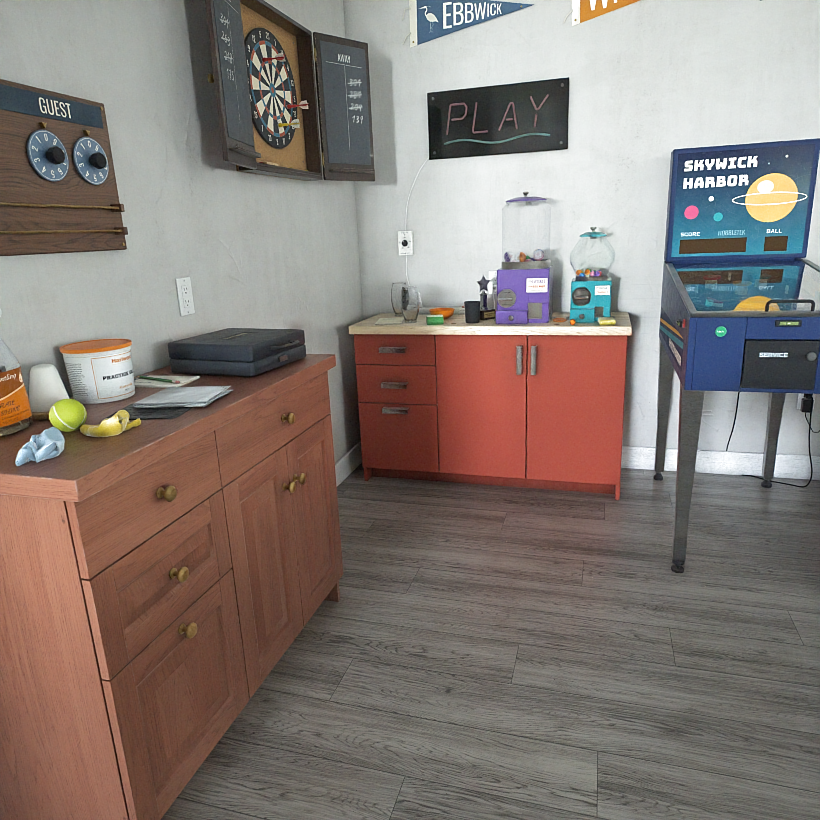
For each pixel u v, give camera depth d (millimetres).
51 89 1470
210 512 1386
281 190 2525
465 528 2655
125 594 1151
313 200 2805
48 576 1083
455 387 2917
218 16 1851
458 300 3260
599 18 2749
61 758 1209
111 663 1116
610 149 2873
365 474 3201
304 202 2722
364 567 2380
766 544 2422
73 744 1187
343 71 2684
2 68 1350
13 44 1373
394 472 3224
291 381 1674
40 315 1463
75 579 1066
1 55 1347
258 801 1412
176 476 1268
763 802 1358
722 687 1694
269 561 1650
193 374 1739
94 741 1167
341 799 1408
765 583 2165
